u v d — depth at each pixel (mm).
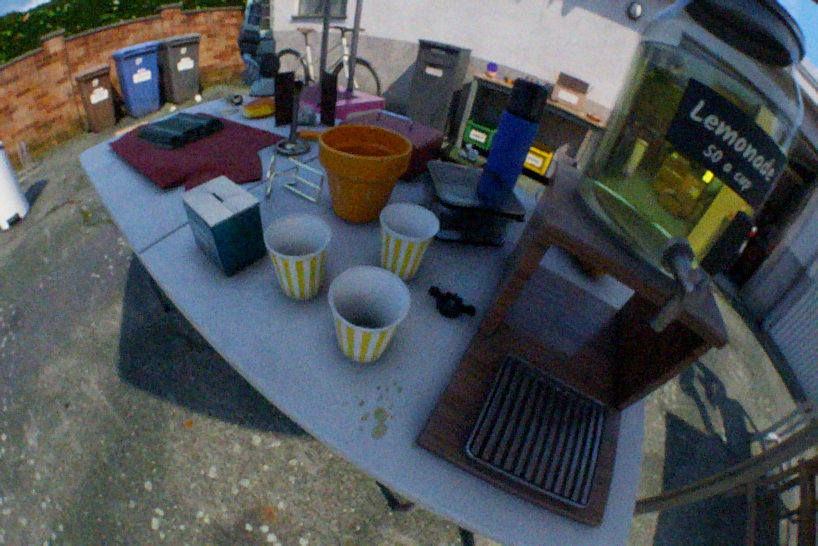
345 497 729
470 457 221
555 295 402
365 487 761
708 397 1026
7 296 833
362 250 433
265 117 824
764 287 1576
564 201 247
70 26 1712
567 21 1833
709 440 822
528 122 456
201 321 307
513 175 536
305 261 297
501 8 2086
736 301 1887
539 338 341
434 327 352
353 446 241
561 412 265
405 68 3030
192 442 749
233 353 287
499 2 2055
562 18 1840
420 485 221
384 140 475
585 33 1808
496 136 516
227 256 337
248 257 370
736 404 962
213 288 343
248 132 708
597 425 242
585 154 2433
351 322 331
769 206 2915
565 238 209
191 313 312
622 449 244
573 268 481
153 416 767
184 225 425
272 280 368
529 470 209
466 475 230
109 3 2009
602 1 1513
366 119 632
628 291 461
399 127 618
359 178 392
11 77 1205
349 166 380
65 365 760
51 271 1050
